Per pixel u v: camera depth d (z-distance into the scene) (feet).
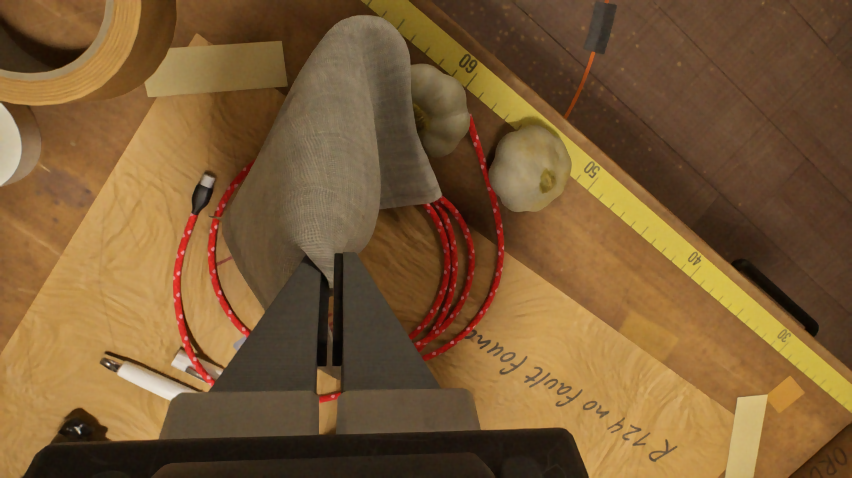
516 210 1.041
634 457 1.344
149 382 1.102
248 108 0.998
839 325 4.748
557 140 1.019
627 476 1.359
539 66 3.793
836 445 1.383
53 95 0.815
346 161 0.578
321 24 0.972
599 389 1.271
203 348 1.127
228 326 1.119
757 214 4.334
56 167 0.991
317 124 0.608
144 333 1.102
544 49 3.763
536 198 1.006
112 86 0.857
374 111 0.956
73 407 1.132
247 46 0.965
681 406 1.314
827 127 4.179
